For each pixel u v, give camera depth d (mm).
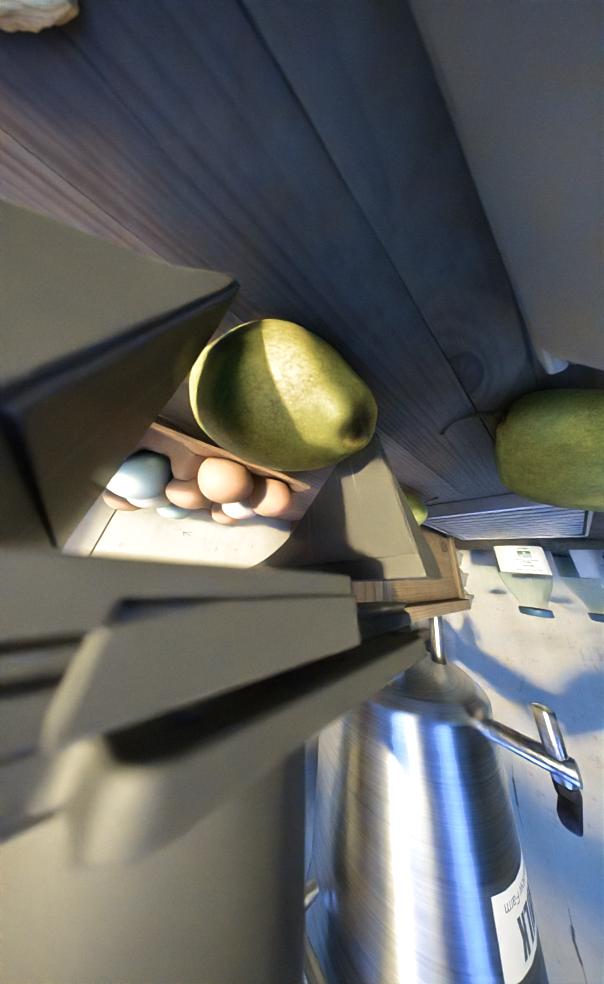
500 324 71
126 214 54
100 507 266
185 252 60
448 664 326
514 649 557
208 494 150
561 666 492
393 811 193
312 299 69
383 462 80
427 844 179
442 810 186
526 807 462
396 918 168
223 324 78
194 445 135
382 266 60
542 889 417
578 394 79
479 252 56
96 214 55
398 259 58
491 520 262
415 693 241
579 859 400
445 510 248
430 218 51
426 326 74
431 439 136
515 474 106
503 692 545
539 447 90
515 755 497
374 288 65
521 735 210
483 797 193
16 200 54
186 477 168
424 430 128
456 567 408
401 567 62
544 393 84
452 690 254
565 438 82
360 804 206
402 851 181
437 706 224
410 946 161
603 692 442
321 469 192
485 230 52
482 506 220
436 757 201
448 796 190
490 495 220
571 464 84
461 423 119
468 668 611
